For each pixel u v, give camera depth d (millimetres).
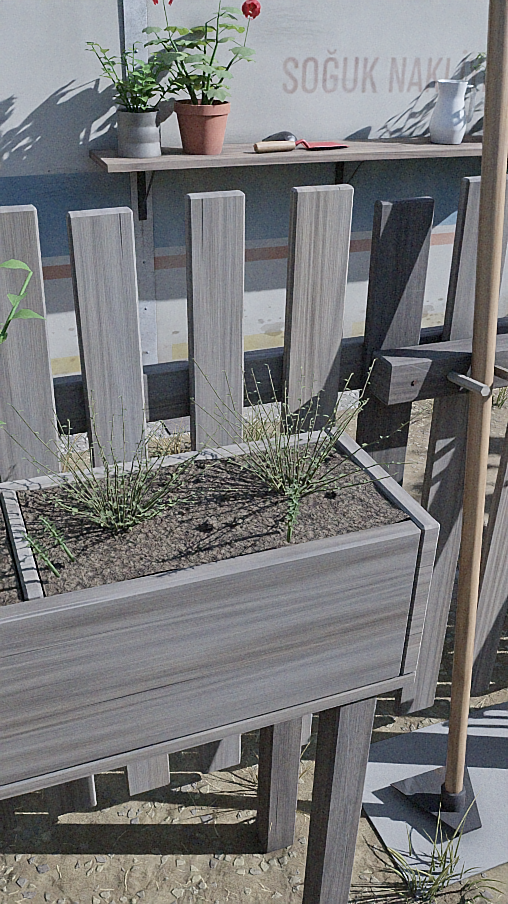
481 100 2586
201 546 802
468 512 1173
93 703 787
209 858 1307
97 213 904
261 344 2706
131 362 999
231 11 1954
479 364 1094
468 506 1170
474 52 2503
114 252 929
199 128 2138
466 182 1055
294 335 1064
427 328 1184
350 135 2482
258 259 2561
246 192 2447
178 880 1272
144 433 1051
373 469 939
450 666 1696
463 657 1255
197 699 836
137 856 1306
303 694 891
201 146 2167
